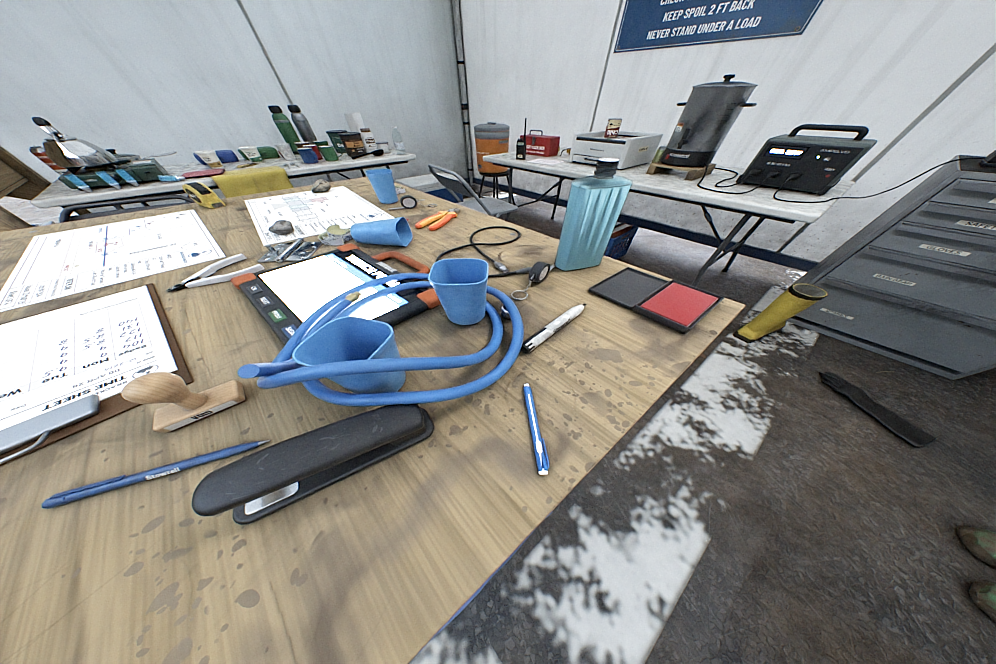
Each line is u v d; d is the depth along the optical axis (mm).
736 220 1763
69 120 1535
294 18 1780
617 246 1878
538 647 609
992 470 883
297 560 180
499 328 337
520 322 324
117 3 1407
